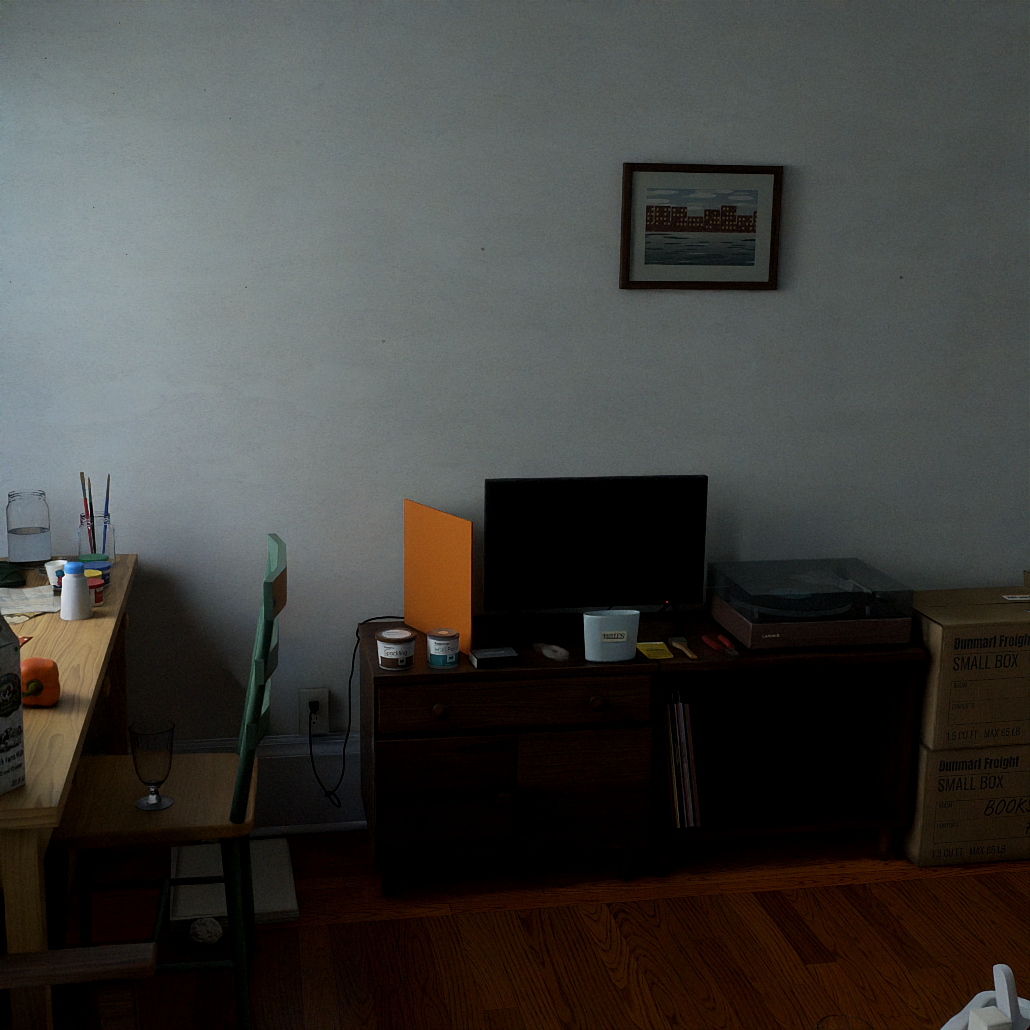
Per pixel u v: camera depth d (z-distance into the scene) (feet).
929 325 11.961
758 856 11.460
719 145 11.315
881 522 12.256
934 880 11.085
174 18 10.375
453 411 11.360
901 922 10.408
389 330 11.133
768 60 11.247
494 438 11.468
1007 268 11.986
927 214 11.755
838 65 11.360
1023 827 11.402
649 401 11.646
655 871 11.089
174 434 10.991
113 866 11.116
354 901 10.604
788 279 11.649
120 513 11.040
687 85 11.169
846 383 11.931
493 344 11.308
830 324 11.797
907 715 11.095
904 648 10.986
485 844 10.586
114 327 10.745
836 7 11.260
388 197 10.921
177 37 10.406
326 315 11.019
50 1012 6.726
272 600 8.114
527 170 11.075
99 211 10.554
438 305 11.164
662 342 11.563
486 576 11.126
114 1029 6.185
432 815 10.459
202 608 11.313
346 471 11.300
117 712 10.985
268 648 8.203
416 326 11.166
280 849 11.231
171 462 11.031
